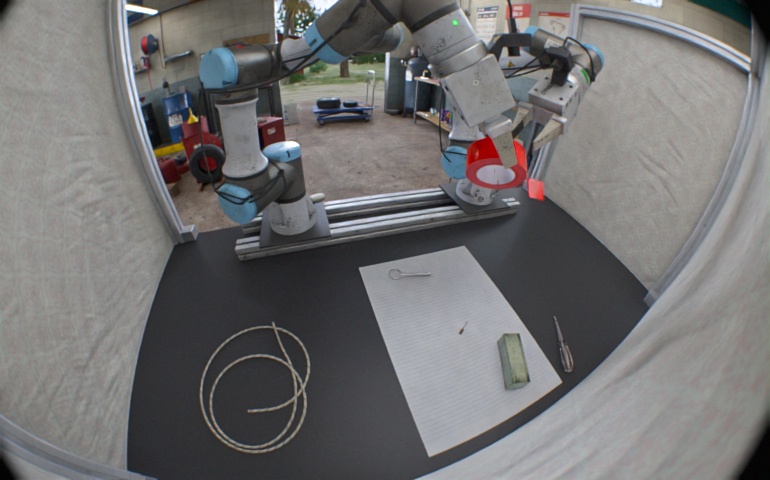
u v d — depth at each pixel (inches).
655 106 15.09
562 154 31.50
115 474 4.72
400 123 172.65
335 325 18.43
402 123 172.94
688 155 12.64
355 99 254.59
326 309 19.53
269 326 17.71
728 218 4.95
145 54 97.44
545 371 14.92
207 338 16.32
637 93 16.84
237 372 14.64
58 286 7.06
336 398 14.07
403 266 23.53
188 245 24.46
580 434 3.90
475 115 9.60
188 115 133.72
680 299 6.72
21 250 4.24
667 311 7.81
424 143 138.54
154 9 79.03
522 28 84.52
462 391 14.44
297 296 20.36
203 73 10.83
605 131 23.30
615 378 6.46
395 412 13.48
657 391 2.41
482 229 28.47
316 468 10.42
